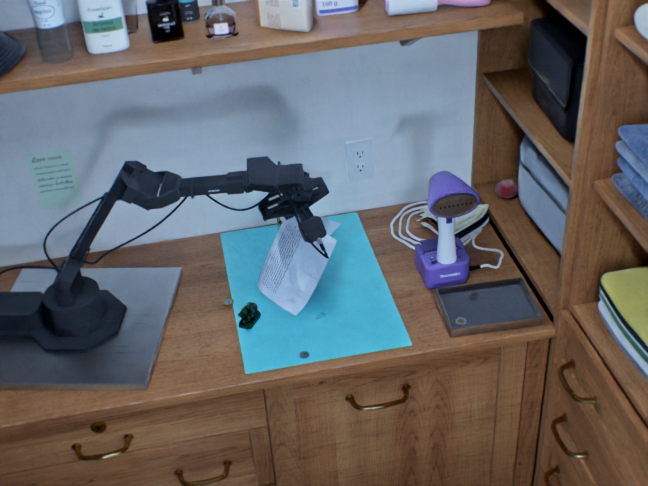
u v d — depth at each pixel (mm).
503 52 2166
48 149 2106
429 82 2197
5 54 1756
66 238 2250
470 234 2231
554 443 2065
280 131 2195
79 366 1910
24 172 2127
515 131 2300
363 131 2239
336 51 2105
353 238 2263
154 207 1789
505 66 2188
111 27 1765
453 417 2084
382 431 2065
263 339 1972
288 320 2019
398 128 2253
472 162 2343
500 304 2010
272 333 1986
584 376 1849
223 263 2210
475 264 2148
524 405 2095
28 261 2267
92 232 1865
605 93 1604
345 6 1883
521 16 1843
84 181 2170
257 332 1992
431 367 1967
